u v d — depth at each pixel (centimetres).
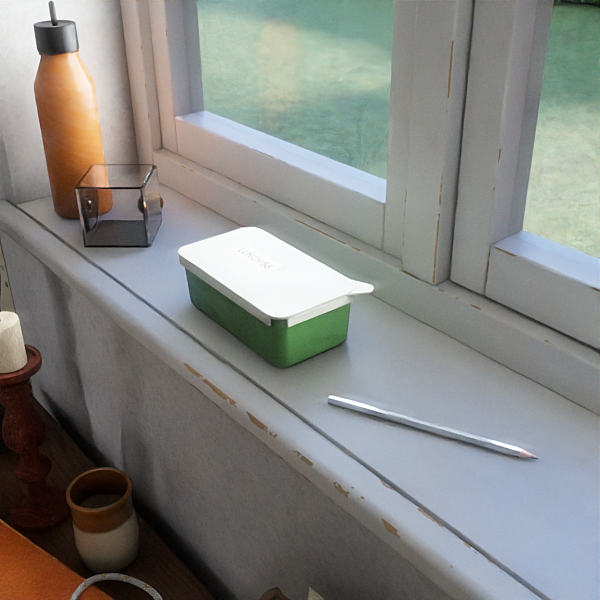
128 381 96.2
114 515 89.6
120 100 111.5
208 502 88.9
